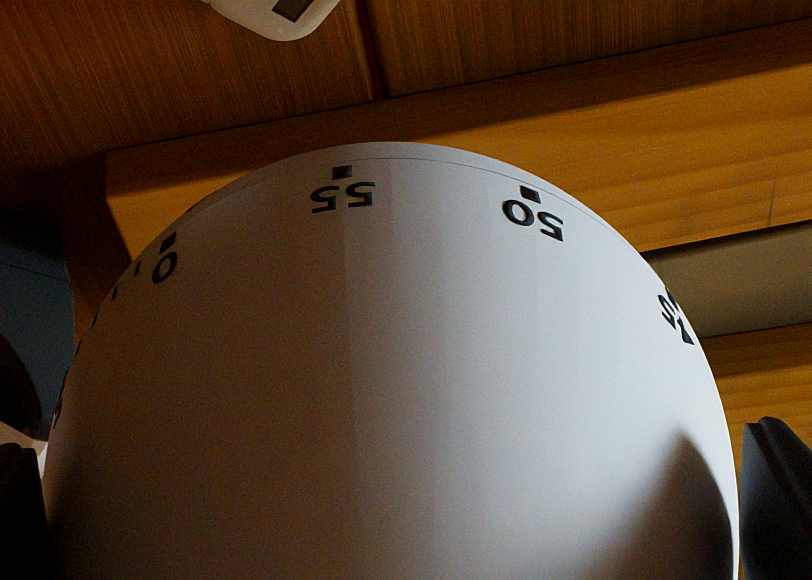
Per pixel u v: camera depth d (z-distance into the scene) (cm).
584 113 35.7
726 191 39.0
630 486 9.8
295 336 10.0
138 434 10.2
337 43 35.0
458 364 9.8
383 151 12.4
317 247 10.8
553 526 9.2
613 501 9.6
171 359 10.4
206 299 10.7
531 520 9.1
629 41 36.6
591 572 9.2
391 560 8.8
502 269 10.7
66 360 35.3
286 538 9.0
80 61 34.2
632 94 35.8
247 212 11.6
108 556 9.8
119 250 39.5
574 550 9.2
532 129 35.9
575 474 9.5
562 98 35.9
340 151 12.5
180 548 9.3
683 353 11.6
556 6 35.3
